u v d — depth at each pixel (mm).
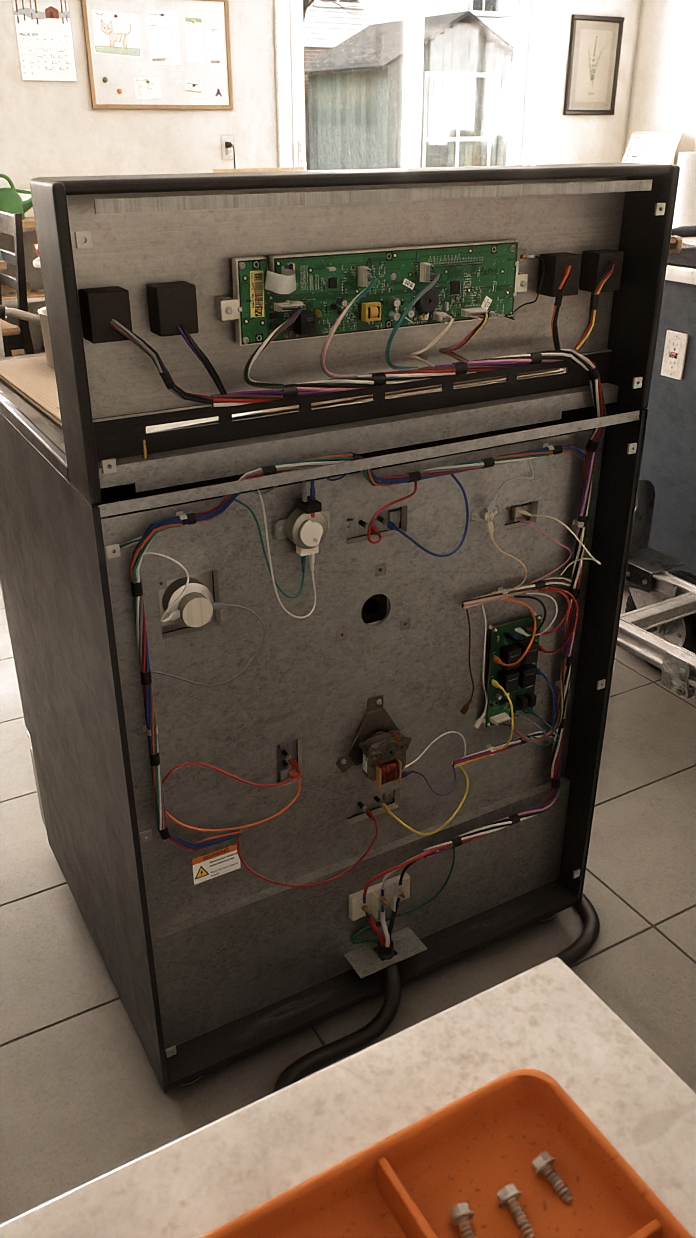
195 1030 1444
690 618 2364
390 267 1117
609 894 1784
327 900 1476
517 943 1678
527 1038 390
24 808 2005
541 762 1625
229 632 1220
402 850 1516
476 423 1253
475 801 1580
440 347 1217
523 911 1680
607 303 1322
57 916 1734
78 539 1076
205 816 1315
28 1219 326
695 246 2784
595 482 1435
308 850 1436
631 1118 359
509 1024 396
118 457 1059
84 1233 322
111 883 1372
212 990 1429
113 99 5125
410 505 1283
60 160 5119
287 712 1316
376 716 1390
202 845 1304
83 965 1634
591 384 1312
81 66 4999
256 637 1243
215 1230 301
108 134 5184
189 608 1149
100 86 5071
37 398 1260
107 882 1398
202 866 1346
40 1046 1491
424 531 1311
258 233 1047
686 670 1986
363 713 1385
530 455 1323
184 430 1085
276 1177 339
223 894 1386
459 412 1233
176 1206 330
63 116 5047
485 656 1462
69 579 1163
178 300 1000
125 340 1021
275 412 1207
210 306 1052
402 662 1384
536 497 1388
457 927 1647
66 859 1700
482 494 1336
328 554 1248
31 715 1679
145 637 1138
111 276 989
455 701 1468
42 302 5330
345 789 1425
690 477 2612
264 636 1194
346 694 1355
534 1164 333
